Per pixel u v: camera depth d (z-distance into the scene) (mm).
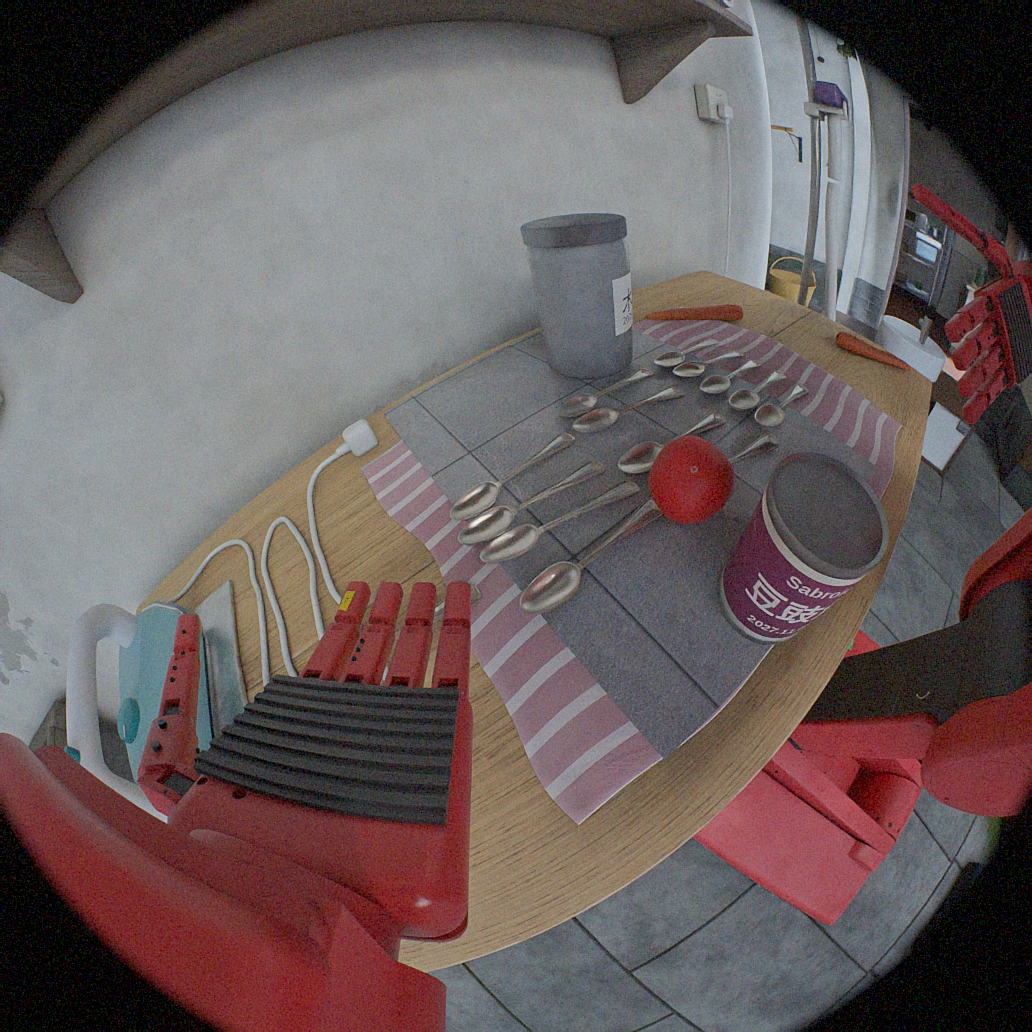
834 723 262
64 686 289
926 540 789
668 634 214
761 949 294
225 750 66
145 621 217
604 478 301
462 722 106
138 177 97
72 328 144
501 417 380
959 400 705
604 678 207
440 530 307
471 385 434
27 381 118
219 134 126
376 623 172
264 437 407
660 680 198
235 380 337
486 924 124
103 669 362
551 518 288
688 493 211
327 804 59
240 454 397
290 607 294
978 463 819
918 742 147
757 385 339
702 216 536
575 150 344
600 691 205
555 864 145
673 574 237
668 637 213
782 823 331
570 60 211
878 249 1088
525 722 203
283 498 395
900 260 2113
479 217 372
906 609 706
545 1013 307
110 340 193
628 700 196
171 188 137
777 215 1623
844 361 345
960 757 68
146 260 173
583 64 220
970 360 79
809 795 321
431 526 312
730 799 144
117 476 280
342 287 348
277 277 293
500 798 177
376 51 132
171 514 366
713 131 371
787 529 128
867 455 250
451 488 331
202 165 143
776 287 1837
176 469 342
